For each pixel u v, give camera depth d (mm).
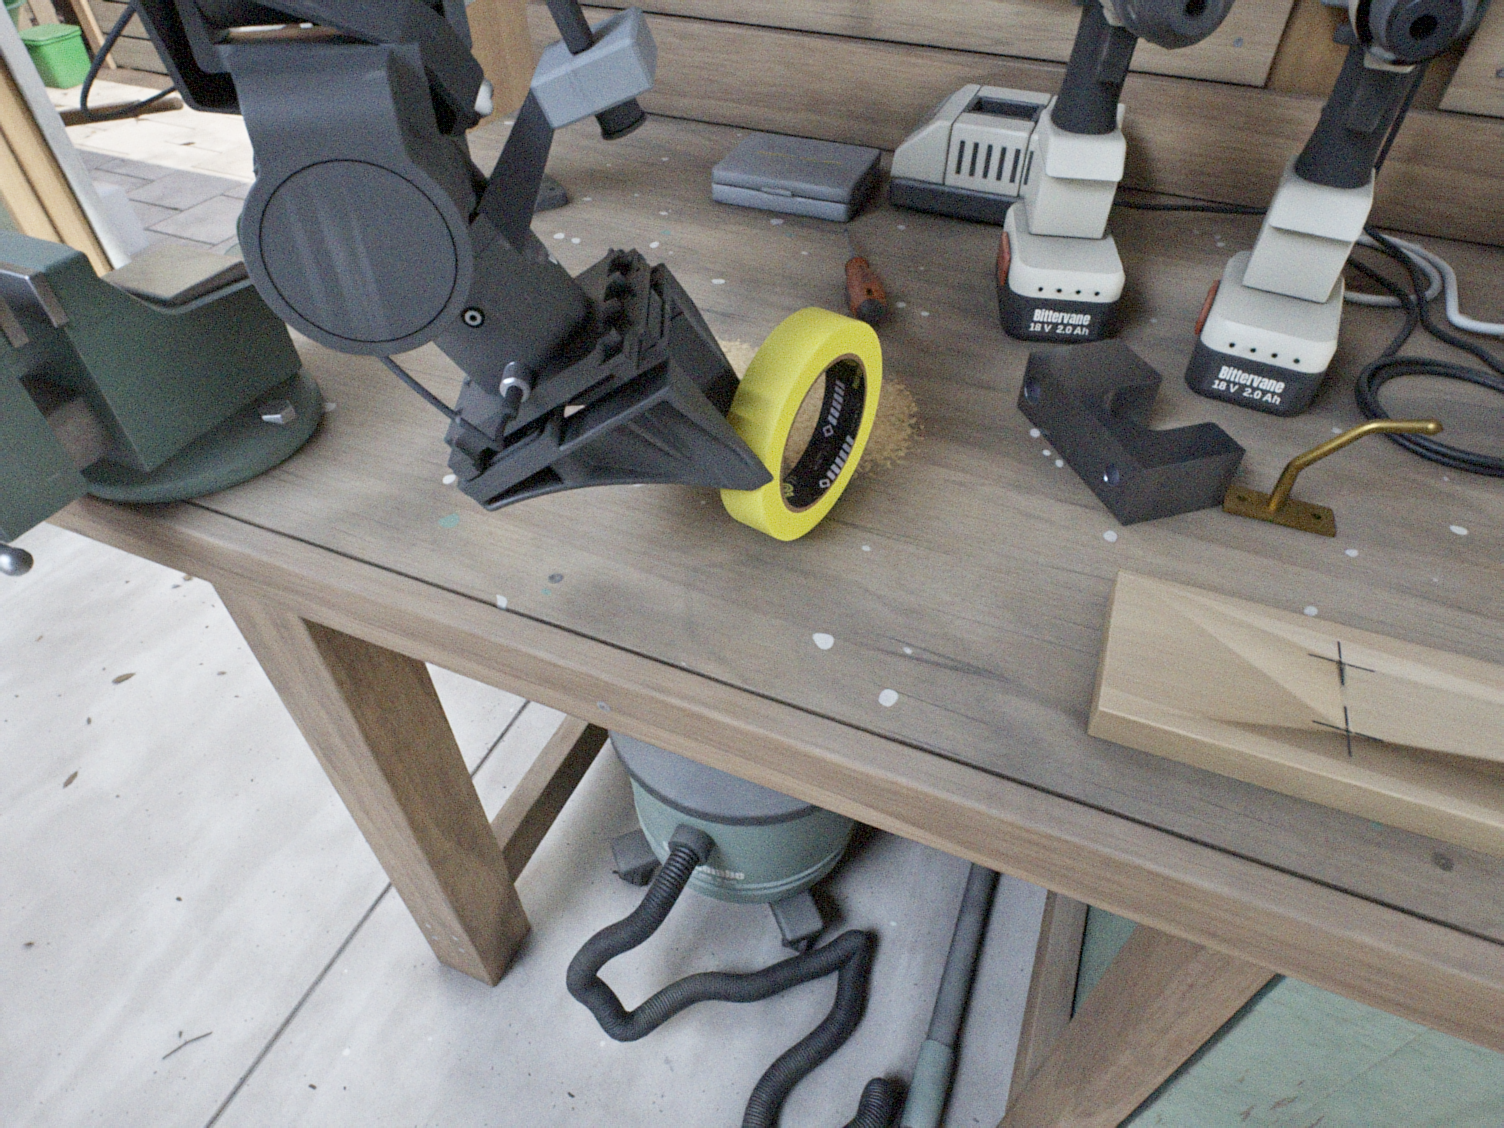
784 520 429
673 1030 1126
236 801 1351
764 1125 1025
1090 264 579
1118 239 728
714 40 862
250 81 214
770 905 1174
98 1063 1088
